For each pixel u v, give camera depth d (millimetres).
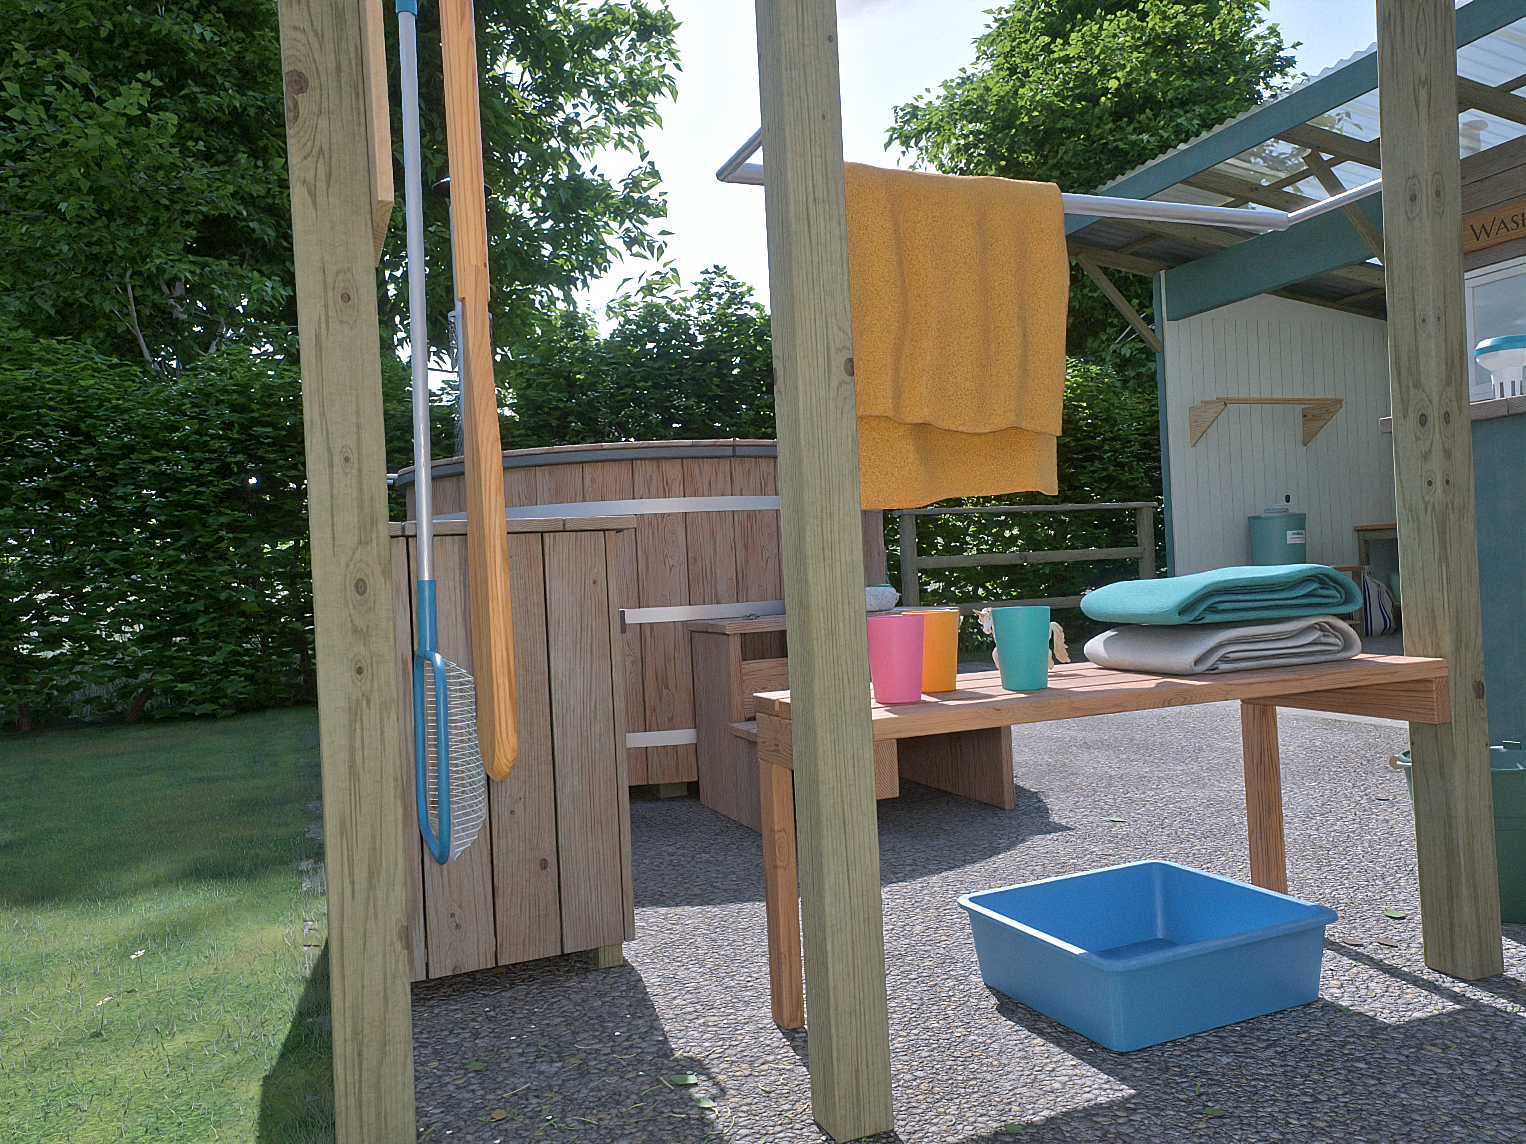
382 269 13470
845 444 1236
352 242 1225
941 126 11426
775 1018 1548
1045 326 1628
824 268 1231
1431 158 1596
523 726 1739
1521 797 1794
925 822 2701
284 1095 1409
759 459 3176
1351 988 1583
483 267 1087
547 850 1749
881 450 1577
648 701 3075
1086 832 2529
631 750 3074
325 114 1218
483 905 1710
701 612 3099
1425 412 1605
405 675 1674
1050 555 7171
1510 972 1622
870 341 1533
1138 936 1792
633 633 3075
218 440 6071
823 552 1223
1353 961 1684
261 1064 1506
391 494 7041
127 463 5725
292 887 2404
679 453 3065
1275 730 1864
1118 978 1389
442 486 3293
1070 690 1422
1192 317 7373
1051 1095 1306
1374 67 4855
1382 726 3807
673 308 7305
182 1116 1371
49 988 1863
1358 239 5992
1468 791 1597
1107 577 8315
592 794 1778
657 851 2549
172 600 5991
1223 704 4519
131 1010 1737
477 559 1088
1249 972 1479
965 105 10725
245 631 6192
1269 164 5979
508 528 1717
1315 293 7976
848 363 1239
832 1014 1215
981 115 10595
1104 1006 1406
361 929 1212
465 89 1082
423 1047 1534
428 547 1489
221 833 3006
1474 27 4463
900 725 1257
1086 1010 1440
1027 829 2582
